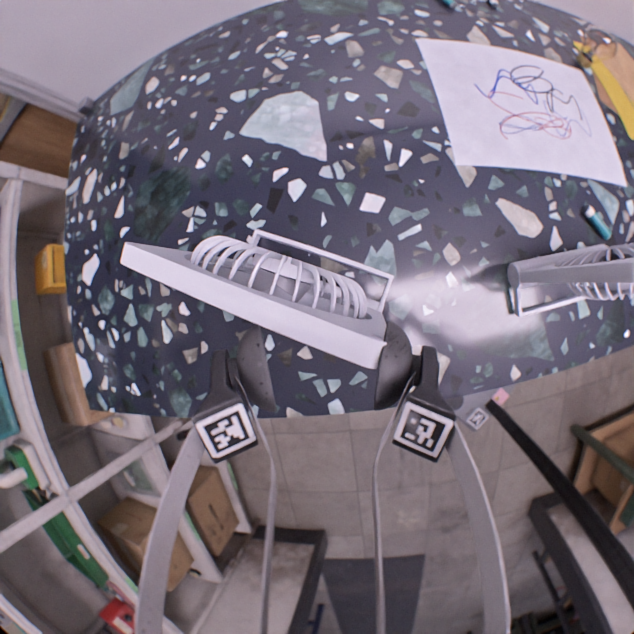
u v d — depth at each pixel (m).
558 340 0.246
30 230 0.589
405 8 0.231
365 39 0.251
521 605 0.961
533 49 0.200
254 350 0.108
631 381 0.791
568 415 0.890
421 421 0.088
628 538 0.345
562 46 0.181
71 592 0.335
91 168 0.348
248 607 0.662
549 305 0.234
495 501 0.982
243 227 0.302
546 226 0.239
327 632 1.288
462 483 0.072
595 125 0.198
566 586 0.401
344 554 1.150
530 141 0.230
